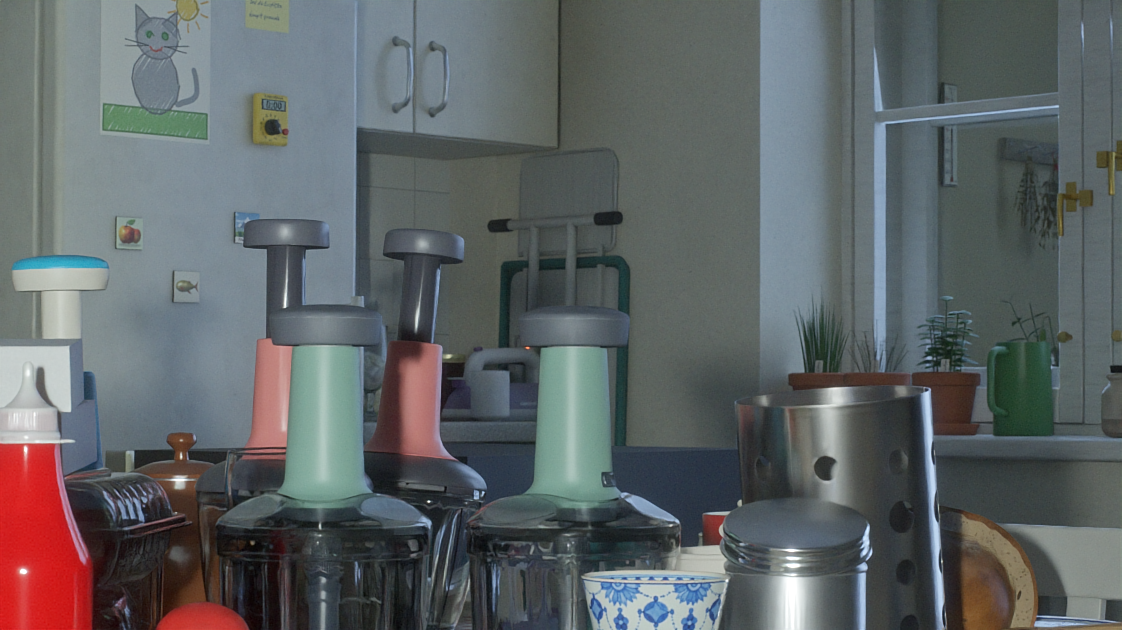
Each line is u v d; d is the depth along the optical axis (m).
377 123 4.687
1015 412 4.492
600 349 1.499
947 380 4.565
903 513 1.656
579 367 1.490
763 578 1.434
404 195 5.176
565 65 5.233
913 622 1.657
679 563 1.527
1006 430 4.499
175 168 3.943
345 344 1.473
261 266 4.060
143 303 3.894
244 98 4.043
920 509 1.570
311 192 4.138
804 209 4.933
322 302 4.149
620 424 5.040
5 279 3.885
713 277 4.920
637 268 5.068
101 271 1.702
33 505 1.306
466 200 5.309
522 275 5.288
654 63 5.050
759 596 1.435
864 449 1.549
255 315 4.049
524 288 5.265
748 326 4.852
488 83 4.893
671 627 1.373
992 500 4.432
